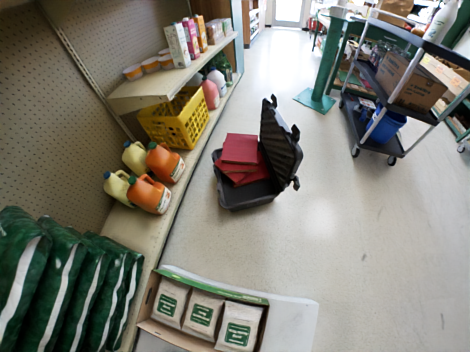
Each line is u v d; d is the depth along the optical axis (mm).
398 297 550
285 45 2579
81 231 606
